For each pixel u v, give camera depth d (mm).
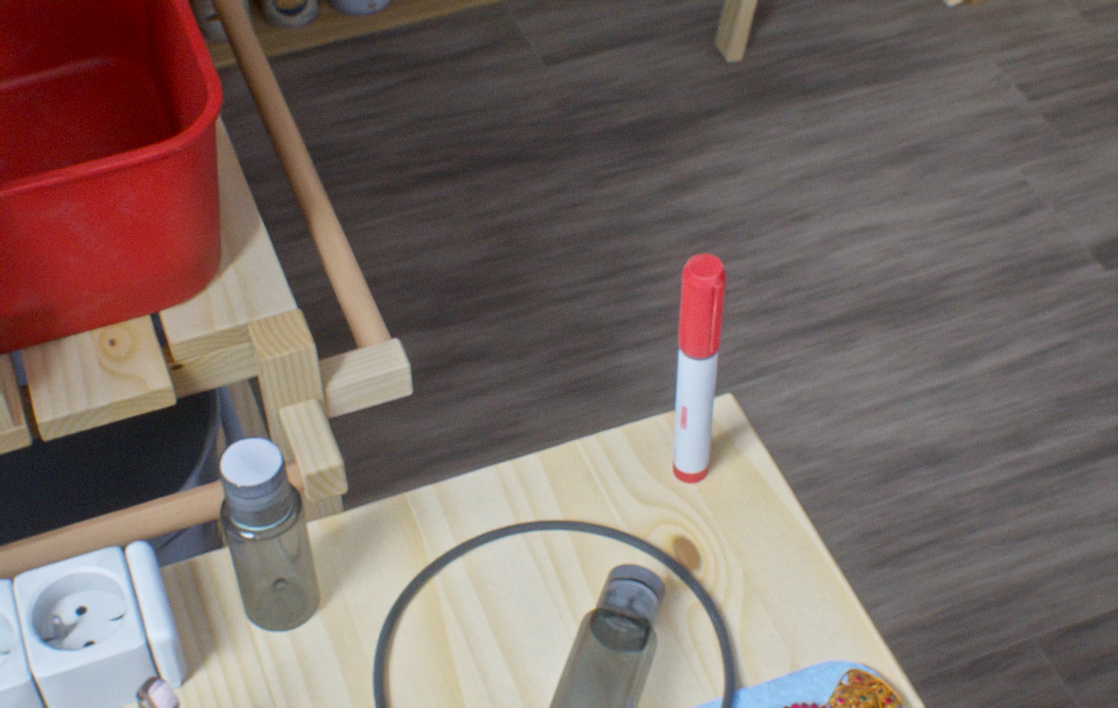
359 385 1091
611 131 2134
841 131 2128
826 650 752
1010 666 1605
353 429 1812
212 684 745
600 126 2141
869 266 1966
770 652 752
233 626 765
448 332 1905
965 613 1645
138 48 1211
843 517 1725
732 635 758
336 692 741
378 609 770
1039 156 2091
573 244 1998
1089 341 1883
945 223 2013
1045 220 2014
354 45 2259
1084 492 1742
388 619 760
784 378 1852
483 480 819
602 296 1940
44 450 1474
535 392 1843
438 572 783
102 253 1004
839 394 1836
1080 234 1997
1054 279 1948
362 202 2052
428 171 2088
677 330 1902
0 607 726
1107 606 1648
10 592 731
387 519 804
